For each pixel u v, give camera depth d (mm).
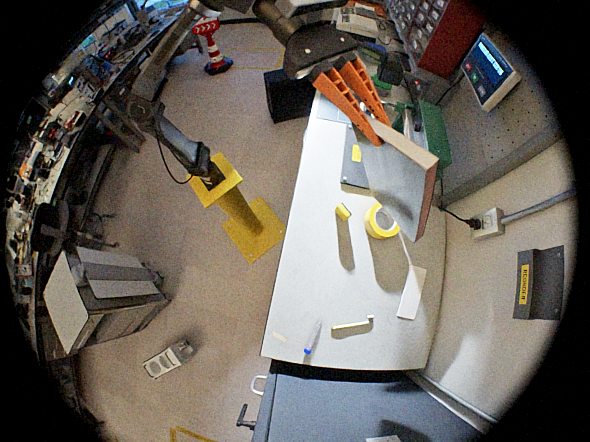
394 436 247
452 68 505
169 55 213
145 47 1204
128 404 1124
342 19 805
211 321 1401
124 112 1721
